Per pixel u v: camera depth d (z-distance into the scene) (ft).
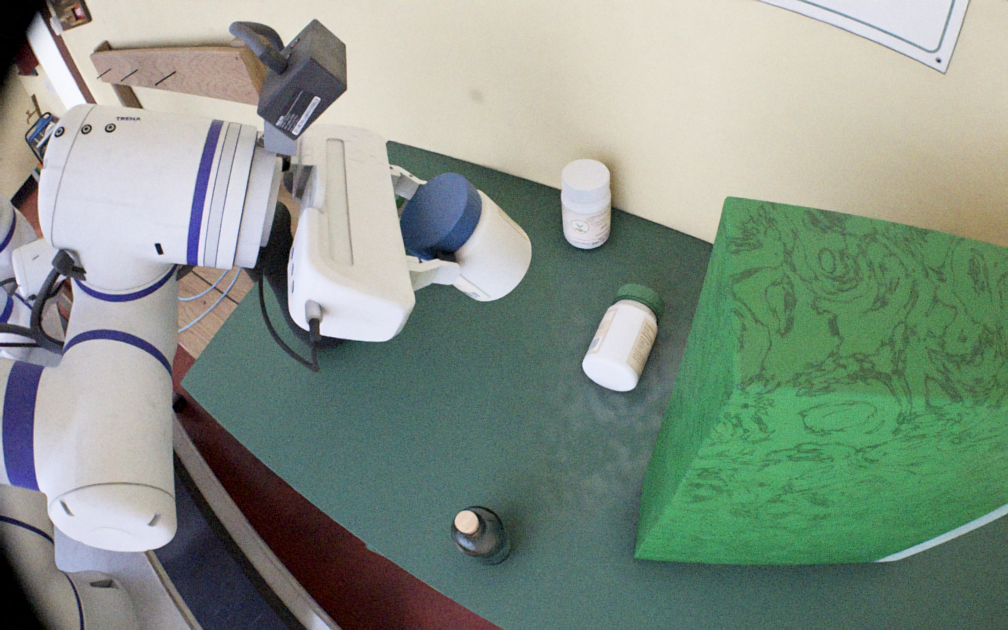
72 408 0.722
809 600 1.202
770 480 0.629
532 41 1.585
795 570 1.258
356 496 1.480
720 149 1.570
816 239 0.515
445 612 4.115
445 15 1.644
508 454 1.532
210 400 1.687
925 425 0.444
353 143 1.289
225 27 2.241
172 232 0.851
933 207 1.252
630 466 1.485
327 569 4.344
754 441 0.524
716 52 1.304
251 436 1.602
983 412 0.404
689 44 1.328
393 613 4.112
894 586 1.171
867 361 0.433
